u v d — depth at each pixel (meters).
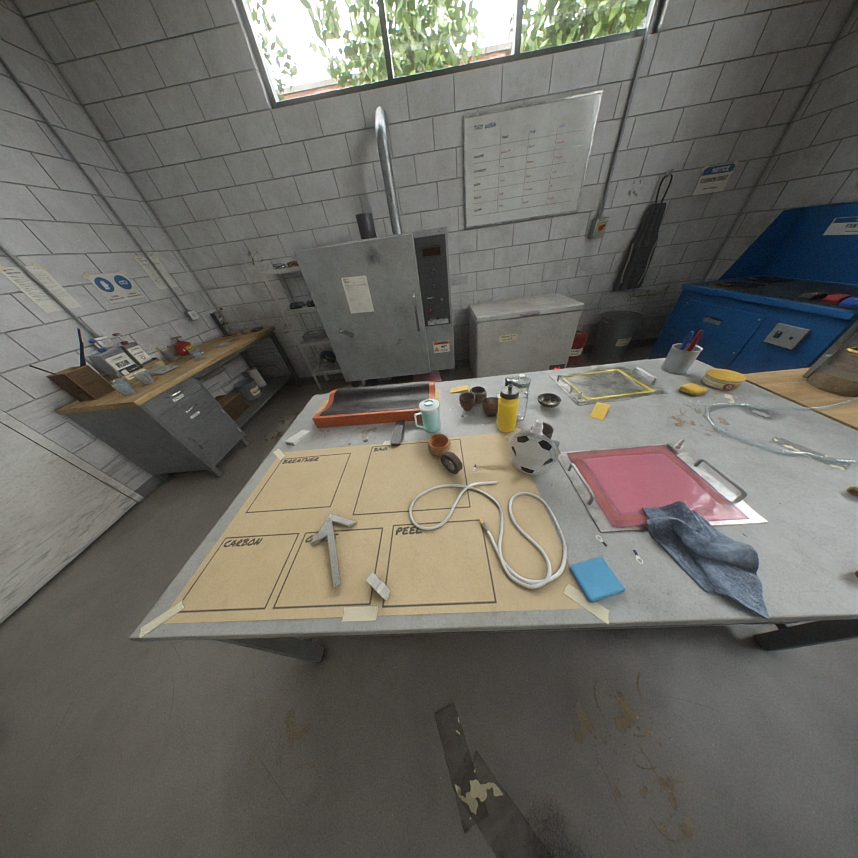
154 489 2.142
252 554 0.641
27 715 1.069
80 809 0.857
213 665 1.130
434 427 0.936
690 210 2.360
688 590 0.475
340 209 2.336
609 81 1.862
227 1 1.637
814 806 0.711
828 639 0.785
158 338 2.290
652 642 1.019
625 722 0.867
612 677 0.955
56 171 1.753
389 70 1.853
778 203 2.112
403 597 0.522
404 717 0.937
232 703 1.023
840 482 0.610
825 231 1.856
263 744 0.925
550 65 1.813
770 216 2.169
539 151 2.087
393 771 0.843
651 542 0.551
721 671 0.935
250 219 2.379
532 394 1.097
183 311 2.539
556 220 2.402
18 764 0.958
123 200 2.125
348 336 2.187
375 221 2.396
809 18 1.694
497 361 2.692
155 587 1.451
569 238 2.497
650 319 3.039
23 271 1.571
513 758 0.836
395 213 2.163
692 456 0.725
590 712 0.894
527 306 2.461
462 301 2.885
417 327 2.083
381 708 0.962
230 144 2.058
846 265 1.777
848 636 0.744
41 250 1.652
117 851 0.785
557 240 2.507
